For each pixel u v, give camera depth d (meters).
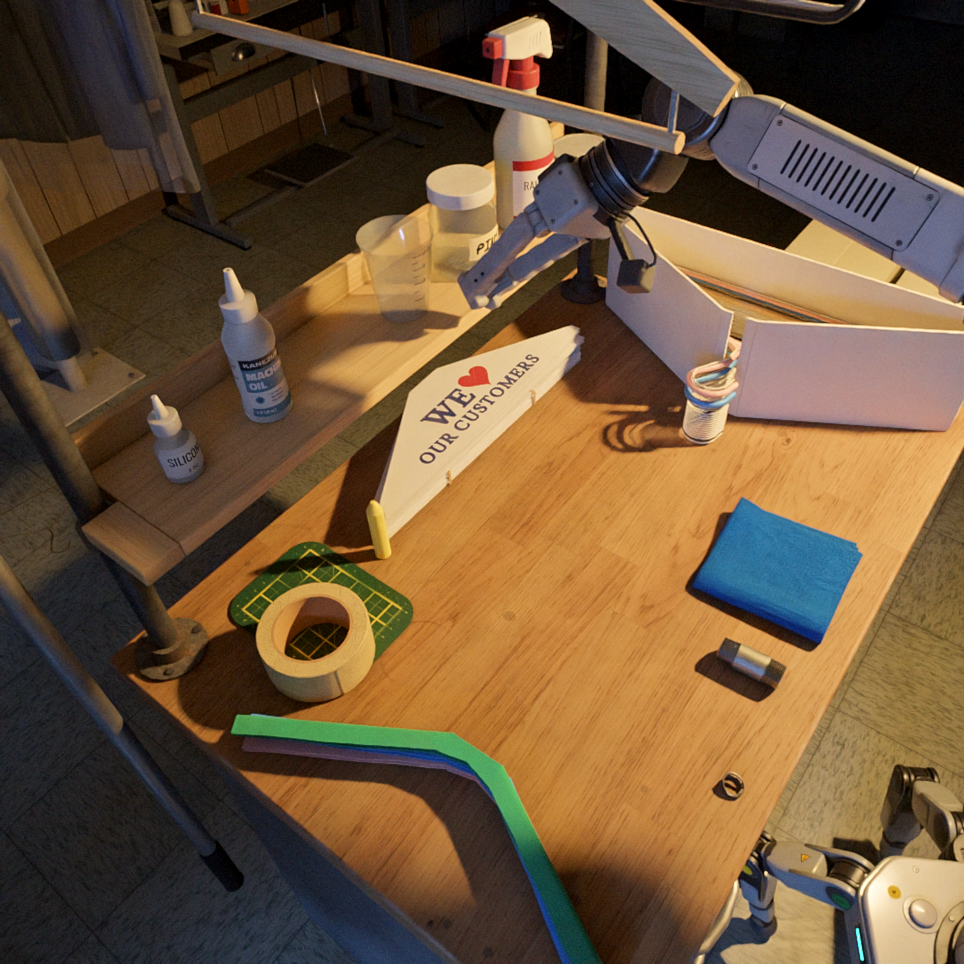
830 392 1.032
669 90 0.655
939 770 1.660
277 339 0.856
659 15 0.405
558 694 0.819
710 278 1.160
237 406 0.792
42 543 2.185
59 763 1.755
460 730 0.798
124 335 2.818
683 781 0.753
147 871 1.594
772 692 0.810
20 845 1.639
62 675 0.759
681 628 0.865
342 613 0.859
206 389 0.807
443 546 0.956
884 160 0.589
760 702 0.804
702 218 3.178
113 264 3.140
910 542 0.930
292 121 3.737
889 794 1.434
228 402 0.797
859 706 1.763
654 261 0.710
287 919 1.523
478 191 0.854
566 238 0.812
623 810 0.738
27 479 2.355
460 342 2.706
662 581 0.908
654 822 0.729
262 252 3.151
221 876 1.106
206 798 1.688
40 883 1.587
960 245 0.570
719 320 1.009
